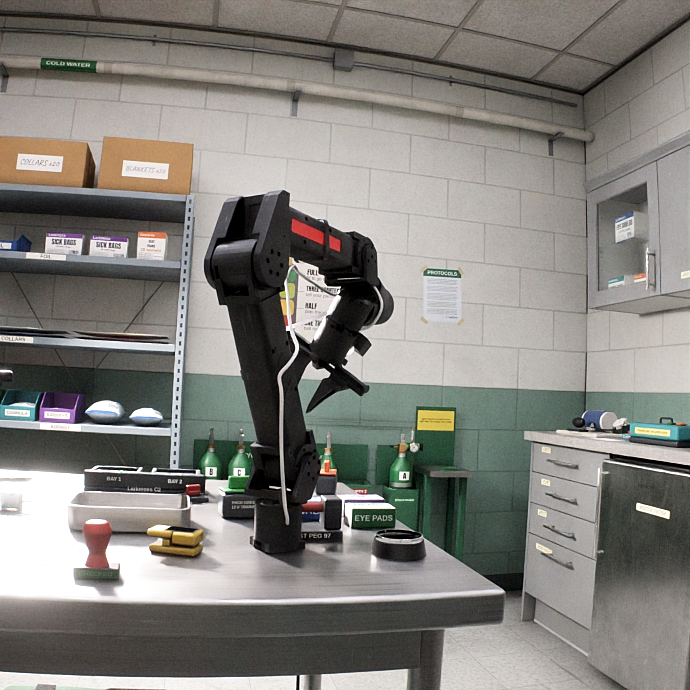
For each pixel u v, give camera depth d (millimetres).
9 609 546
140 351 2764
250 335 758
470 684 2222
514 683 2226
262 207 744
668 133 2907
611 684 2185
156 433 2626
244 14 3032
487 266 3455
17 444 2866
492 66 3449
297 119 3254
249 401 797
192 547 742
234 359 3124
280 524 785
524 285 3501
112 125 3034
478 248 3448
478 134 3484
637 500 2125
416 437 3294
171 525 845
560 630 2688
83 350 2937
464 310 3411
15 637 583
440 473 3057
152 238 2714
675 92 2848
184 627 583
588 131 3608
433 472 3049
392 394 3298
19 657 583
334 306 962
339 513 886
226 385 3110
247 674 635
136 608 574
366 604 625
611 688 2151
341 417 3232
